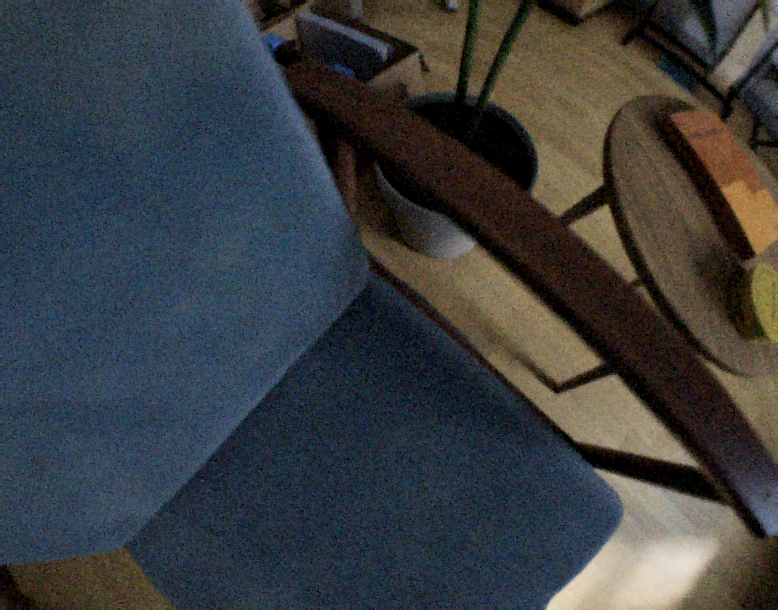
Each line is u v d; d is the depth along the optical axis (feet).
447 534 0.978
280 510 0.994
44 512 0.514
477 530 0.976
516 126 1.913
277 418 1.067
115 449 0.647
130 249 0.459
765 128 3.288
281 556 0.954
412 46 2.109
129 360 0.570
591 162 2.889
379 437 1.052
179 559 0.930
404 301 1.211
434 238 2.128
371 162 2.861
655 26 3.284
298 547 0.965
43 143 0.257
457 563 0.952
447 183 0.646
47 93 0.224
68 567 1.914
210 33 0.336
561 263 0.605
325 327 1.080
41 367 0.419
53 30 0.181
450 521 0.987
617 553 2.050
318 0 3.631
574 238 0.618
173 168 0.435
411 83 2.292
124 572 1.975
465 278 2.599
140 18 0.253
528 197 0.640
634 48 3.484
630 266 2.627
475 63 3.216
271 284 0.756
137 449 0.706
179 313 0.605
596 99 3.125
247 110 0.463
